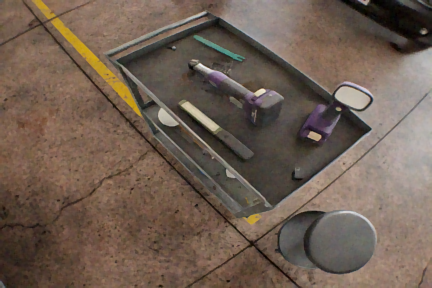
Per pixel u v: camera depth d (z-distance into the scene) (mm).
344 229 1028
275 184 704
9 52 1910
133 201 1481
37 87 1765
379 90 1897
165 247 1388
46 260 1305
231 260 1376
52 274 1276
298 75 842
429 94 1929
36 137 1606
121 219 1436
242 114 784
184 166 1434
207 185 1408
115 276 1304
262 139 755
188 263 1359
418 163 1662
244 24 2101
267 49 858
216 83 763
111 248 1366
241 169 717
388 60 2049
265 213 1490
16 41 1965
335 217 1047
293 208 1507
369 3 1883
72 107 1706
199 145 1117
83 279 1282
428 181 1610
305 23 2160
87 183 1507
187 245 1399
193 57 865
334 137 769
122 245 1377
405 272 1357
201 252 1387
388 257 1397
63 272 1287
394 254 1405
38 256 1310
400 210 1521
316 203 1524
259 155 735
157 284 1302
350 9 2326
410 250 1415
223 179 1079
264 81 838
